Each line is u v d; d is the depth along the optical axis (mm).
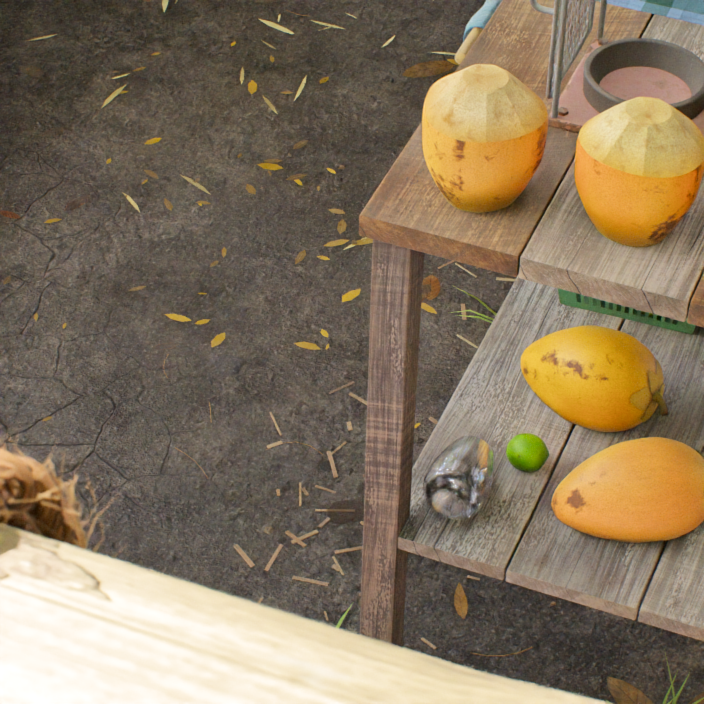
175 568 3117
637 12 2720
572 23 2527
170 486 3246
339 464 3291
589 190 2297
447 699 249
